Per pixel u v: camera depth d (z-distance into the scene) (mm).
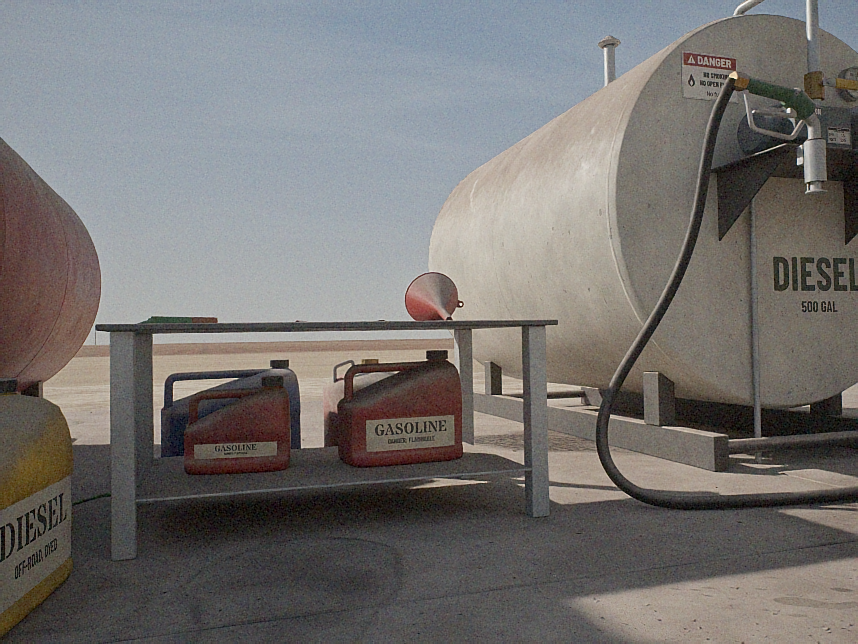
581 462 2135
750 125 1690
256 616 984
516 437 2692
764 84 1685
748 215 2102
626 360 1708
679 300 2020
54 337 2299
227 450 1481
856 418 2286
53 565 1089
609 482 1838
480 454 1676
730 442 1984
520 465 1523
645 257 1990
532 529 1403
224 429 1478
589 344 2395
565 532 1377
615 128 2023
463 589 1075
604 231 2019
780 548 1250
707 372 2045
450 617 968
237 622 967
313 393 5153
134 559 1255
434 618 966
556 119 2721
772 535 1331
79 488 1884
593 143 2128
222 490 1321
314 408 3990
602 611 980
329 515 1545
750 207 2082
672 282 1698
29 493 1008
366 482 1385
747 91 1685
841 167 2024
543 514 1499
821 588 1052
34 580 1020
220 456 1478
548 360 2833
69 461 1160
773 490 1710
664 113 2022
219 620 972
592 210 2071
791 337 2138
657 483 1815
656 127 2012
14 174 1720
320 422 3303
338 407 1622
